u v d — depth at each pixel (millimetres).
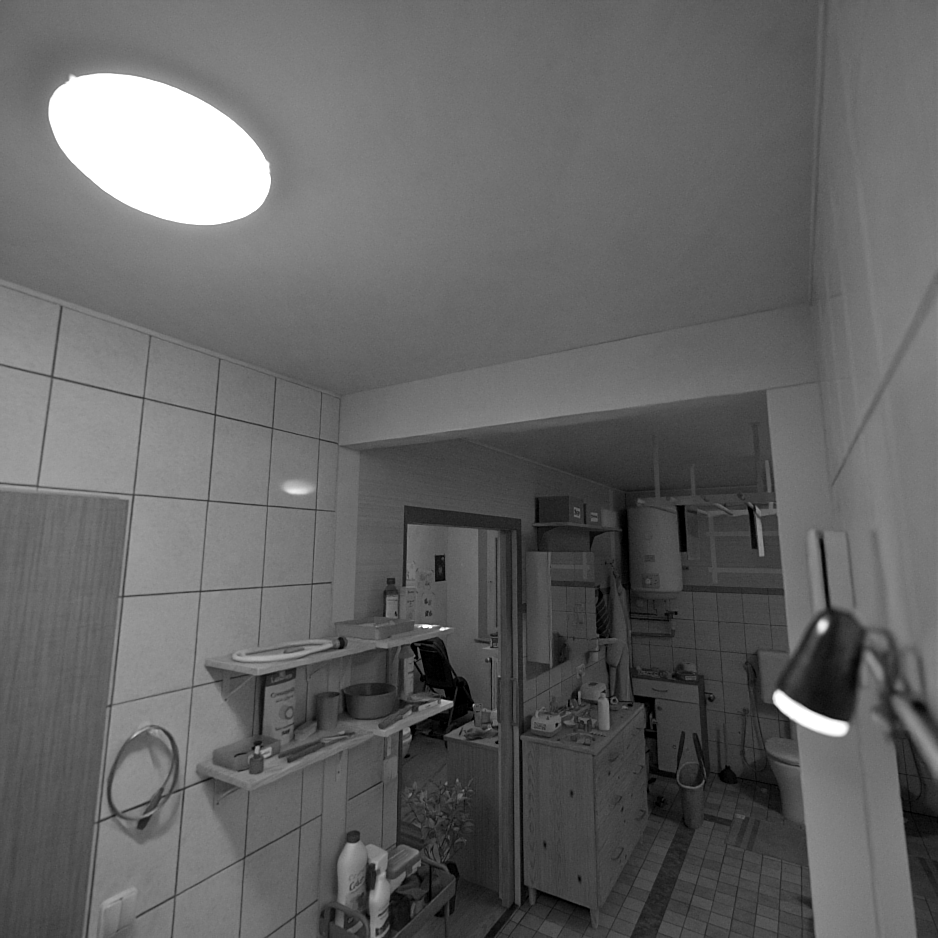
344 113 712
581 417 1542
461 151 779
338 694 1765
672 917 2781
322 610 1852
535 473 3493
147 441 1393
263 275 1135
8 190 868
